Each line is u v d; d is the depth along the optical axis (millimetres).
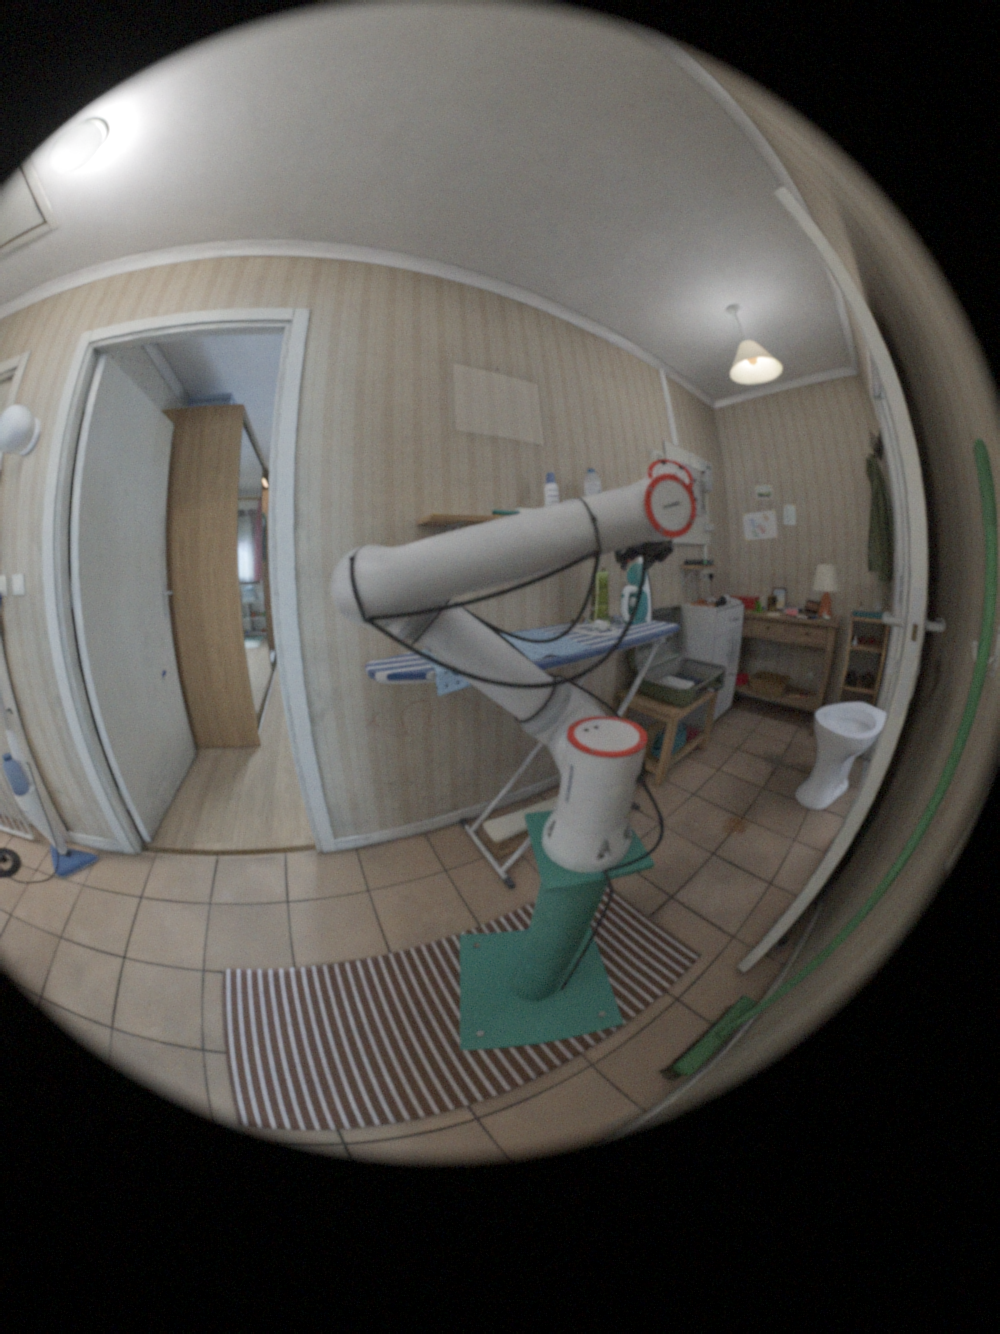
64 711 660
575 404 1418
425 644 522
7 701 516
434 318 1135
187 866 775
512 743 1348
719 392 1875
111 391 813
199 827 1017
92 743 709
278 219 706
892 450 587
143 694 1139
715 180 327
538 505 1341
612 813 354
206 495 1683
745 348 955
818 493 1366
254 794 1351
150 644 1286
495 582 385
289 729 1007
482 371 1224
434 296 1129
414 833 1180
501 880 908
